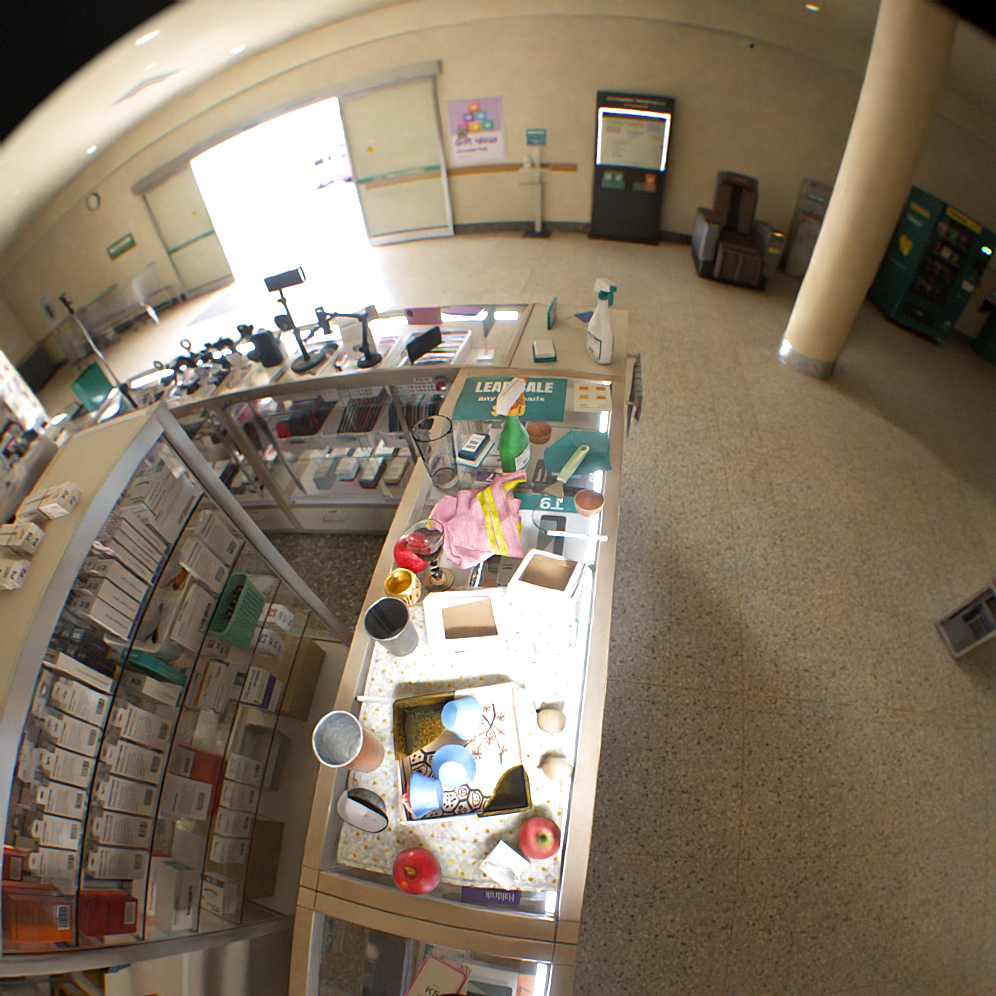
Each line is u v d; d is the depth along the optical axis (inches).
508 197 140.27
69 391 142.21
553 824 26.11
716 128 94.05
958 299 109.73
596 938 56.49
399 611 31.31
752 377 105.46
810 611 76.62
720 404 99.21
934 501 90.62
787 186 111.80
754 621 75.63
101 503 20.55
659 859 60.90
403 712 29.87
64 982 33.73
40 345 144.23
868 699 70.02
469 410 43.09
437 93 84.27
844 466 92.71
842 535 83.97
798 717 68.95
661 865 60.55
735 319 120.59
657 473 88.60
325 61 55.28
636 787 65.03
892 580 80.00
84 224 78.74
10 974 8.78
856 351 119.90
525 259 139.22
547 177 129.60
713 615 75.97
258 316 133.18
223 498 34.20
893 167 41.83
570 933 25.38
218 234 130.11
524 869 24.98
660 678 71.56
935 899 55.26
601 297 39.35
